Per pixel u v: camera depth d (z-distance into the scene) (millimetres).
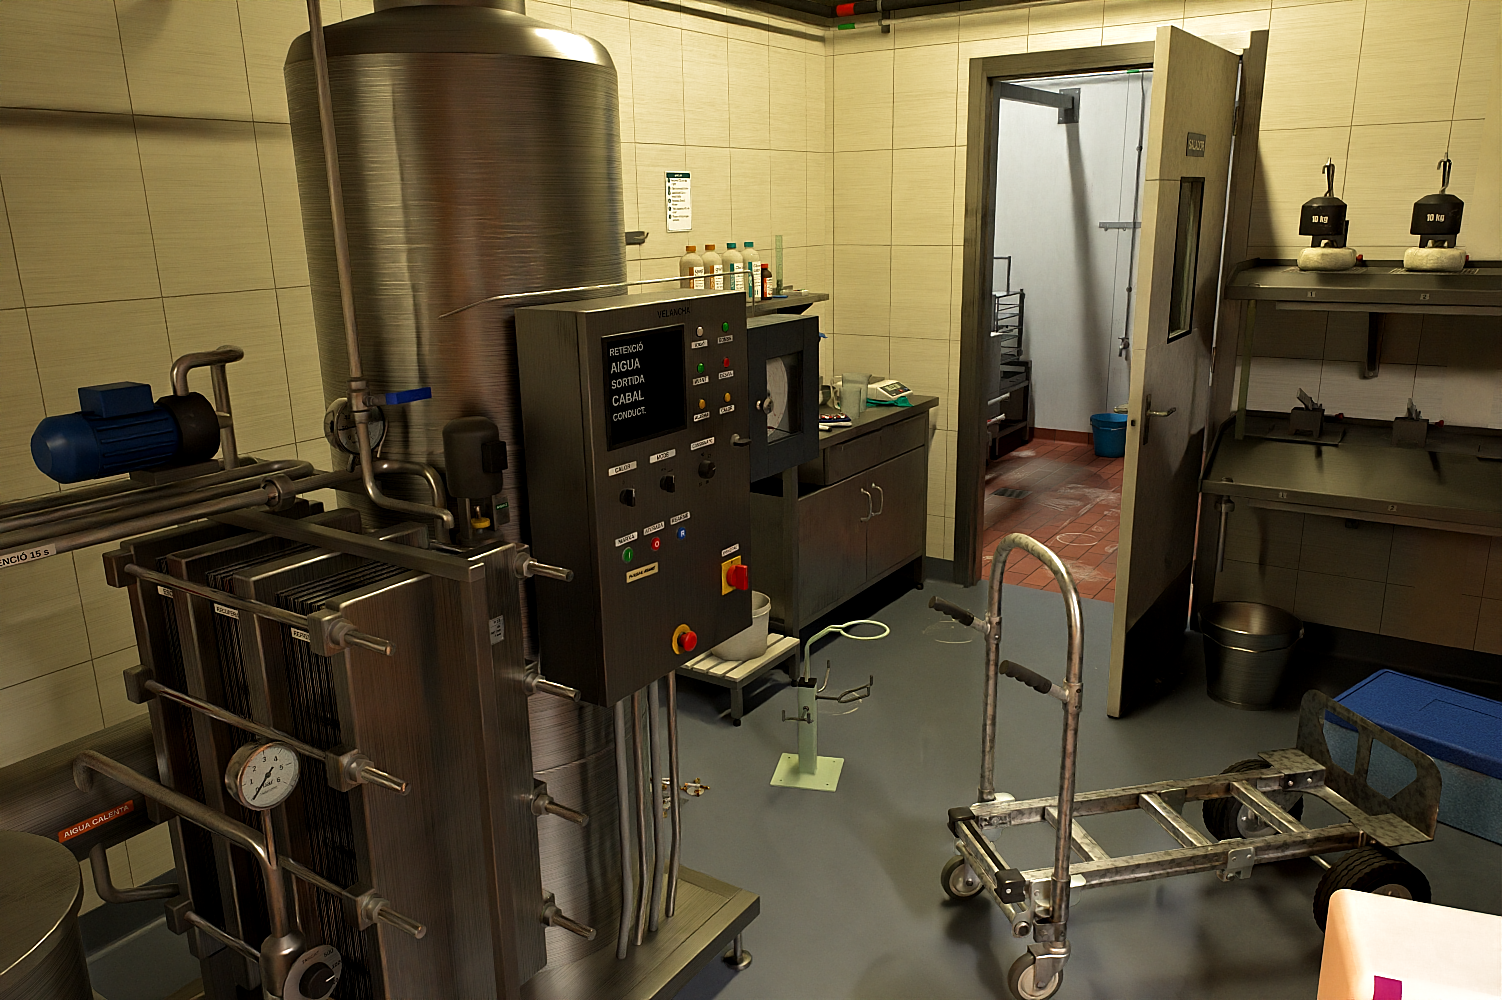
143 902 2724
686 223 4147
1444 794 3066
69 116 2362
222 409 1996
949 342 4784
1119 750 3518
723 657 3818
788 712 3820
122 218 2476
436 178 1893
